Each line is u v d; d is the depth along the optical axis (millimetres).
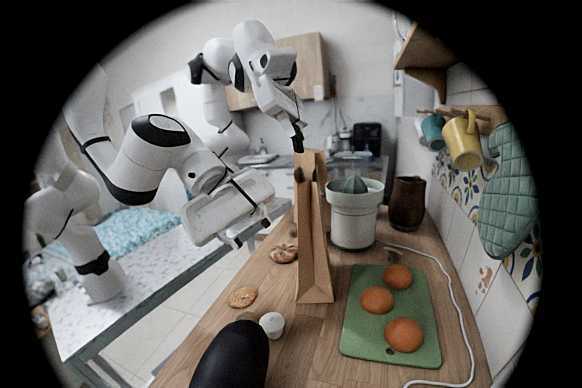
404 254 621
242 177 441
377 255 634
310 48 1551
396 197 693
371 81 1778
